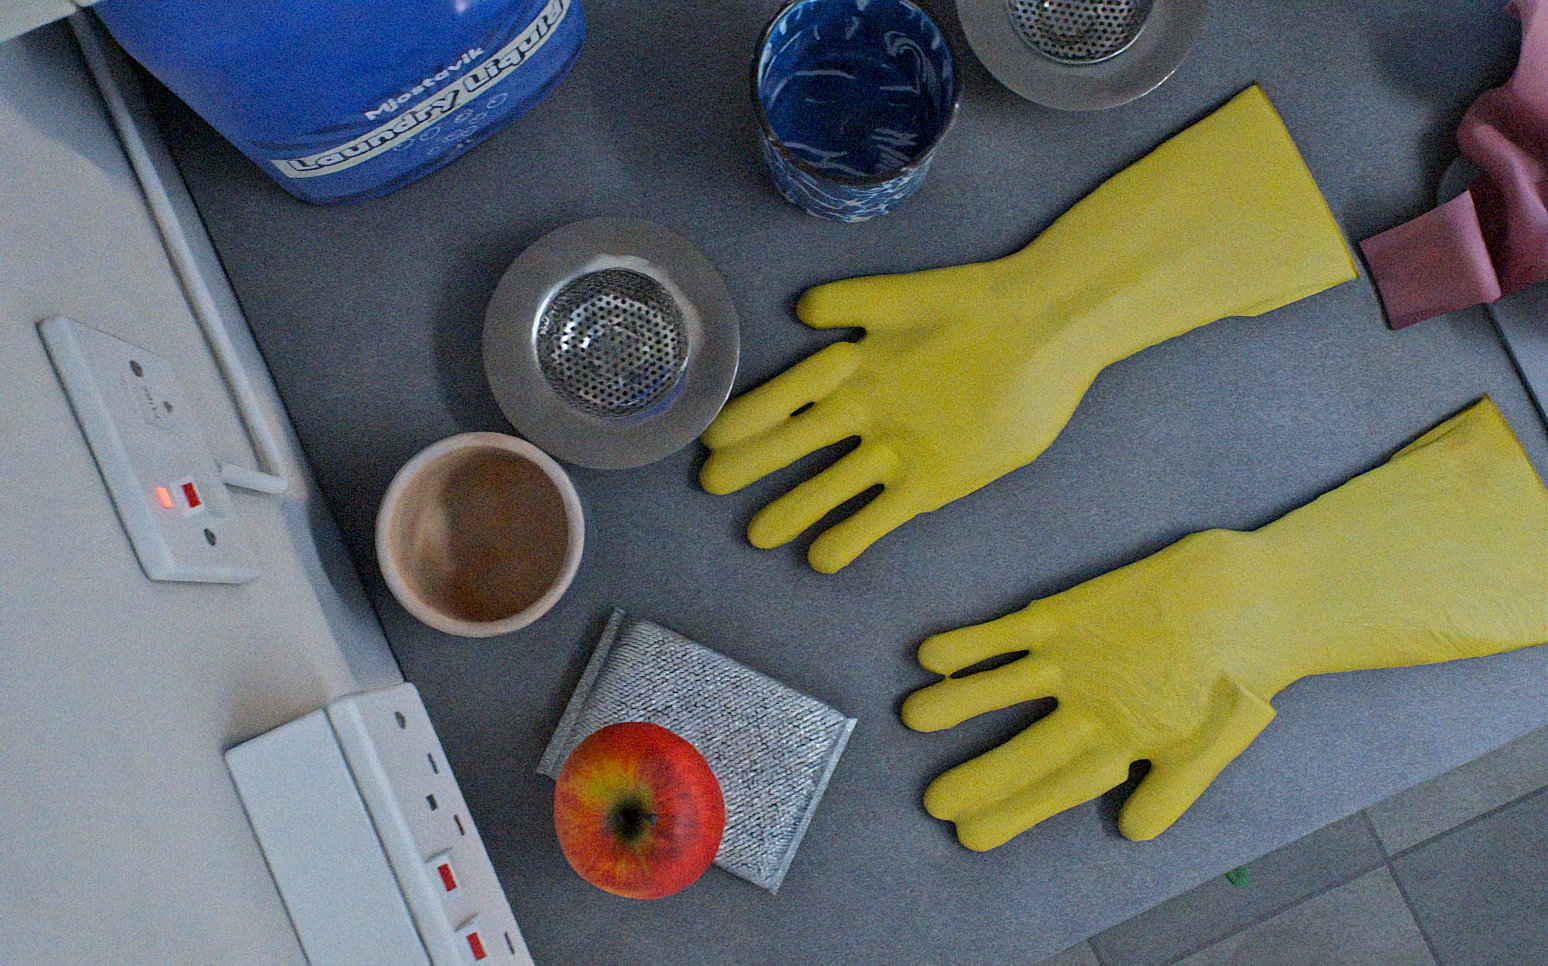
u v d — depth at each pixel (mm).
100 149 637
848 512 733
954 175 749
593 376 734
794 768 700
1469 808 1626
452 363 737
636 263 712
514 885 715
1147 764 724
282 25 549
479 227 743
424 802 500
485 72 672
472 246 742
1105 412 739
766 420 723
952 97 669
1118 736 707
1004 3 726
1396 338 744
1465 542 721
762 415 722
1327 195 750
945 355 719
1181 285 729
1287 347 743
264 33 548
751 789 699
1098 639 709
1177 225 732
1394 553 719
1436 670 730
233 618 536
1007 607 730
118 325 558
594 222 711
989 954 715
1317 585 715
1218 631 708
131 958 367
